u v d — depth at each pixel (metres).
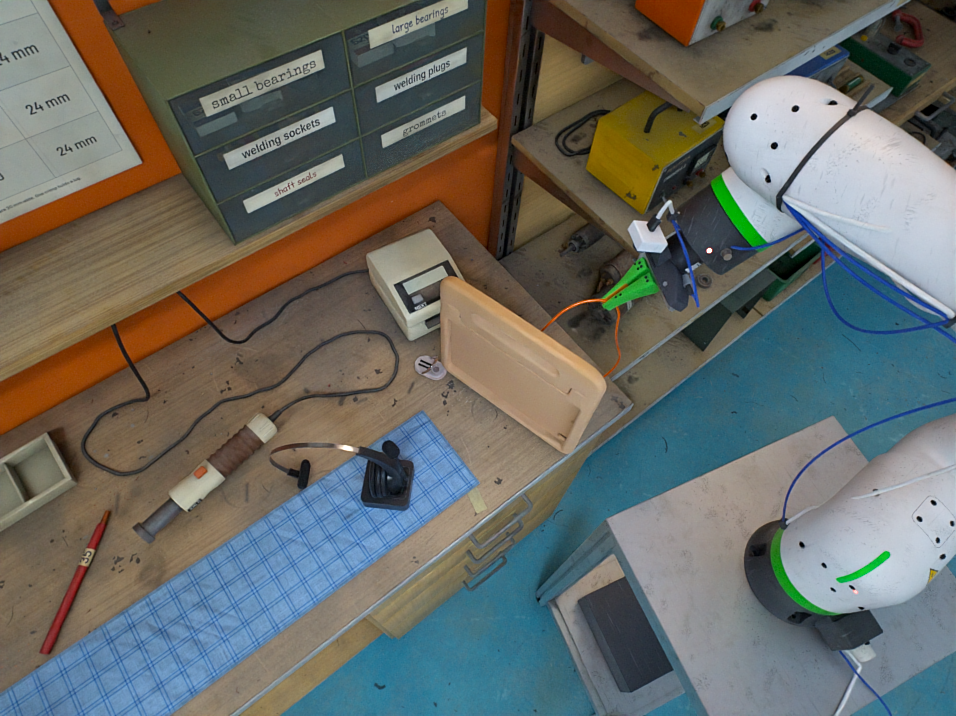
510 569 1.773
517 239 1.595
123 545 0.917
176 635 0.861
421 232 1.108
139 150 0.800
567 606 1.593
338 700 1.593
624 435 1.994
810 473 1.002
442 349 1.024
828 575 0.747
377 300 1.151
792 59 0.869
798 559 0.798
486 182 1.369
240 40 0.650
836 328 2.242
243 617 0.877
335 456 1.001
